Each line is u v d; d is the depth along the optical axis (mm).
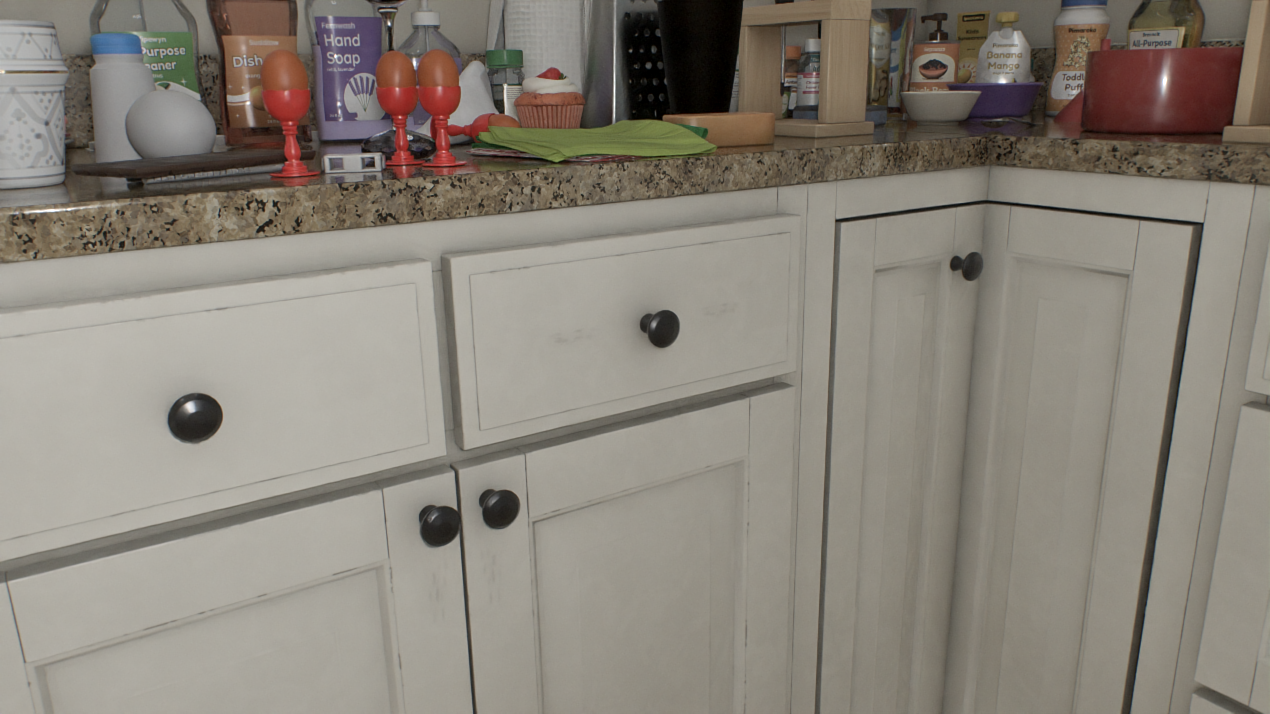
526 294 740
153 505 622
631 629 883
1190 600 945
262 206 633
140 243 598
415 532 735
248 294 627
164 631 653
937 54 1446
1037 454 1065
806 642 1059
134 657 645
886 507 1089
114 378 592
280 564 681
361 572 723
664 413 860
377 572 732
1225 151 843
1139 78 990
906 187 982
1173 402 940
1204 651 921
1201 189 870
